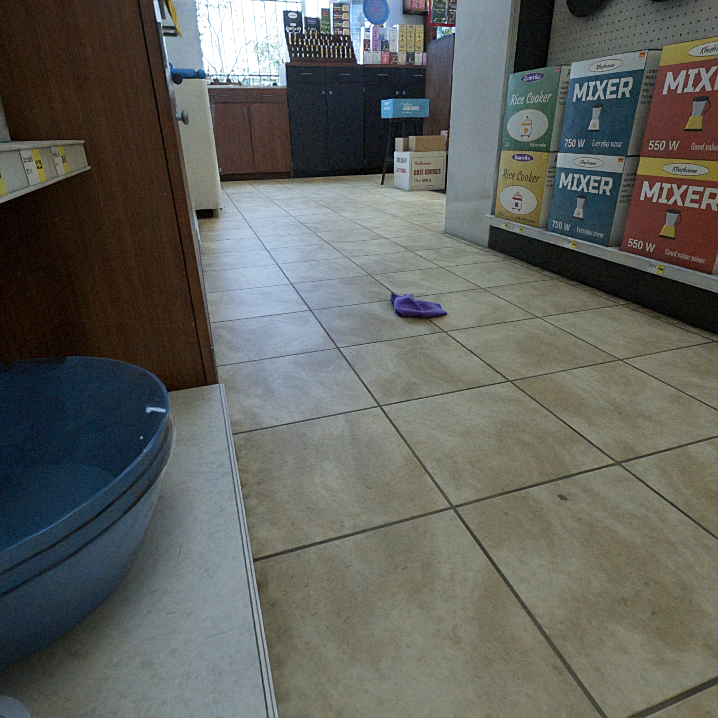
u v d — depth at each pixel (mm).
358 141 5685
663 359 1135
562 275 1773
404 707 463
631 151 1418
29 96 601
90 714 343
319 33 5368
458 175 2349
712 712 454
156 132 659
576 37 1782
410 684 482
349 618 548
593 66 1481
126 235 698
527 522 676
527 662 500
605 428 882
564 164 1657
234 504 535
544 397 986
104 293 720
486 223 2131
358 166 5802
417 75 5560
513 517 685
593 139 1523
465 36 2118
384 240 2405
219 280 1810
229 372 1115
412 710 460
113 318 739
